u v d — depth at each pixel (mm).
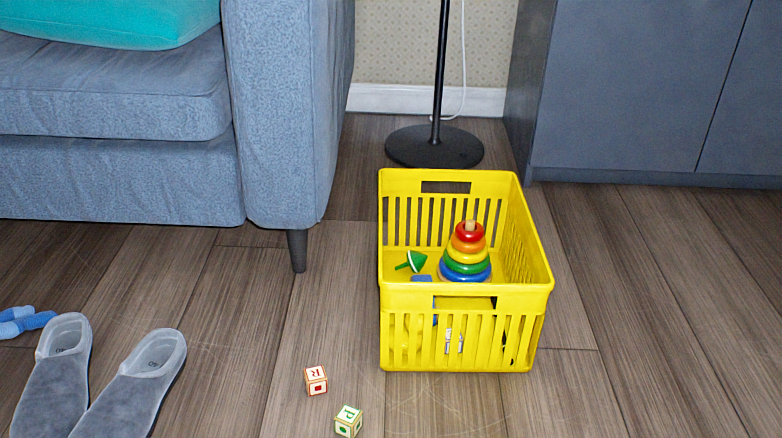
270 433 986
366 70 1931
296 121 1057
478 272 1265
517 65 1774
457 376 1096
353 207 1533
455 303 1248
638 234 1476
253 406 1028
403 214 1342
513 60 1837
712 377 1113
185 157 1122
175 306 1220
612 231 1483
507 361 1089
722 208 1585
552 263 1373
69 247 1364
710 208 1583
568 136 1535
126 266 1316
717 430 1019
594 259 1390
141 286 1265
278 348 1137
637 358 1145
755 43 1404
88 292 1245
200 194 1161
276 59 999
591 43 1411
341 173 1668
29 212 1190
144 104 1034
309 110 1056
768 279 1351
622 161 1569
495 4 1817
